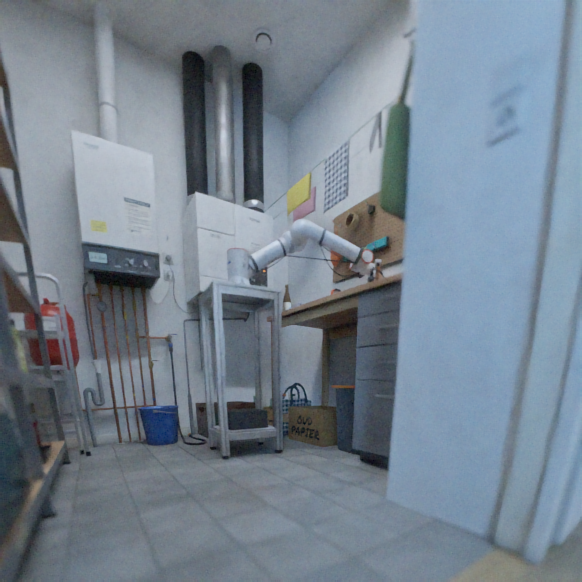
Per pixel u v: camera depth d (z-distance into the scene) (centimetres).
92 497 108.5
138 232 163.4
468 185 65.5
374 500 109.2
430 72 64.3
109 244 157.0
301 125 205.5
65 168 152.7
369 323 135.2
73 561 67.5
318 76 175.6
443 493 91.4
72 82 140.1
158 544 76.9
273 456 173.5
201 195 172.4
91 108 149.3
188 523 89.2
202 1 128.7
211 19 138.1
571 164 47.9
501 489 76.8
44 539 76.9
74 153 134.0
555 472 62.2
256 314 177.5
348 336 214.3
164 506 101.4
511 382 69.5
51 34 127.3
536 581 62.5
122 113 158.5
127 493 113.1
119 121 159.1
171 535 81.8
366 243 183.0
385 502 108.3
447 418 85.5
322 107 185.7
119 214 155.0
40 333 135.9
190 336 228.0
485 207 64.1
